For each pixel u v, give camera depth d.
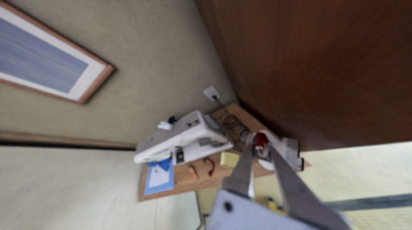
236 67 0.276
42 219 0.352
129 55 0.277
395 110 0.081
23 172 0.383
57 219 0.373
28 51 0.221
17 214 0.328
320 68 0.105
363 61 0.077
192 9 0.229
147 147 0.333
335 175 0.599
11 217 0.319
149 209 0.609
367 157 0.575
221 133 0.345
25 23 0.189
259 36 0.139
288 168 0.085
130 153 0.747
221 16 0.175
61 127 0.452
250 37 0.155
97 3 0.192
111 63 0.283
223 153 0.422
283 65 0.141
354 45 0.075
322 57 0.097
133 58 0.285
